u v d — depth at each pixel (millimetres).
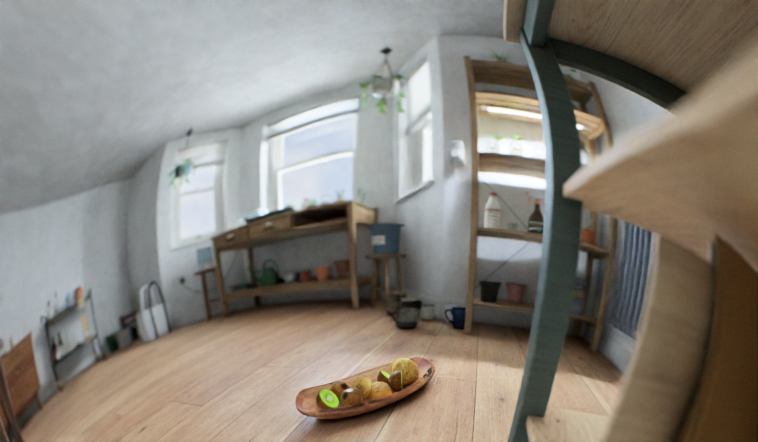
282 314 1939
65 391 1060
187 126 773
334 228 1841
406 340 1169
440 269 1426
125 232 1500
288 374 871
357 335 1257
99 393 878
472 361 953
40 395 892
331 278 2099
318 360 975
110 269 1542
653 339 165
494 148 796
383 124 1397
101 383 1014
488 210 977
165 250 1701
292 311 2022
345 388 657
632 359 184
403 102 1163
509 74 451
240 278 2446
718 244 83
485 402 698
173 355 1241
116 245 1463
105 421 635
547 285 305
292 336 1307
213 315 2406
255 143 1543
